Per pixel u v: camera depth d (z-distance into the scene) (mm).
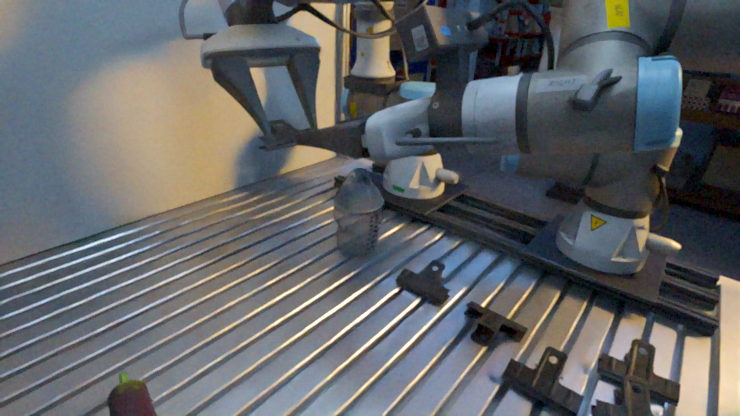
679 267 598
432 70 5428
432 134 325
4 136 513
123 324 464
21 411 358
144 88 627
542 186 2972
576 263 579
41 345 429
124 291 518
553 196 2776
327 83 929
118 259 585
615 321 525
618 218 543
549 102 269
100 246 611
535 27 7278
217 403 377
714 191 2706
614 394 404
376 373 418
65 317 470
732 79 2337
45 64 521
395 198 757
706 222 2540
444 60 313
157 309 490
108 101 594
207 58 438
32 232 574
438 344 459
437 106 317
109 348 435
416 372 421
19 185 543
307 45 486
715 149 2721
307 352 440
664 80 235
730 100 2324
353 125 312
